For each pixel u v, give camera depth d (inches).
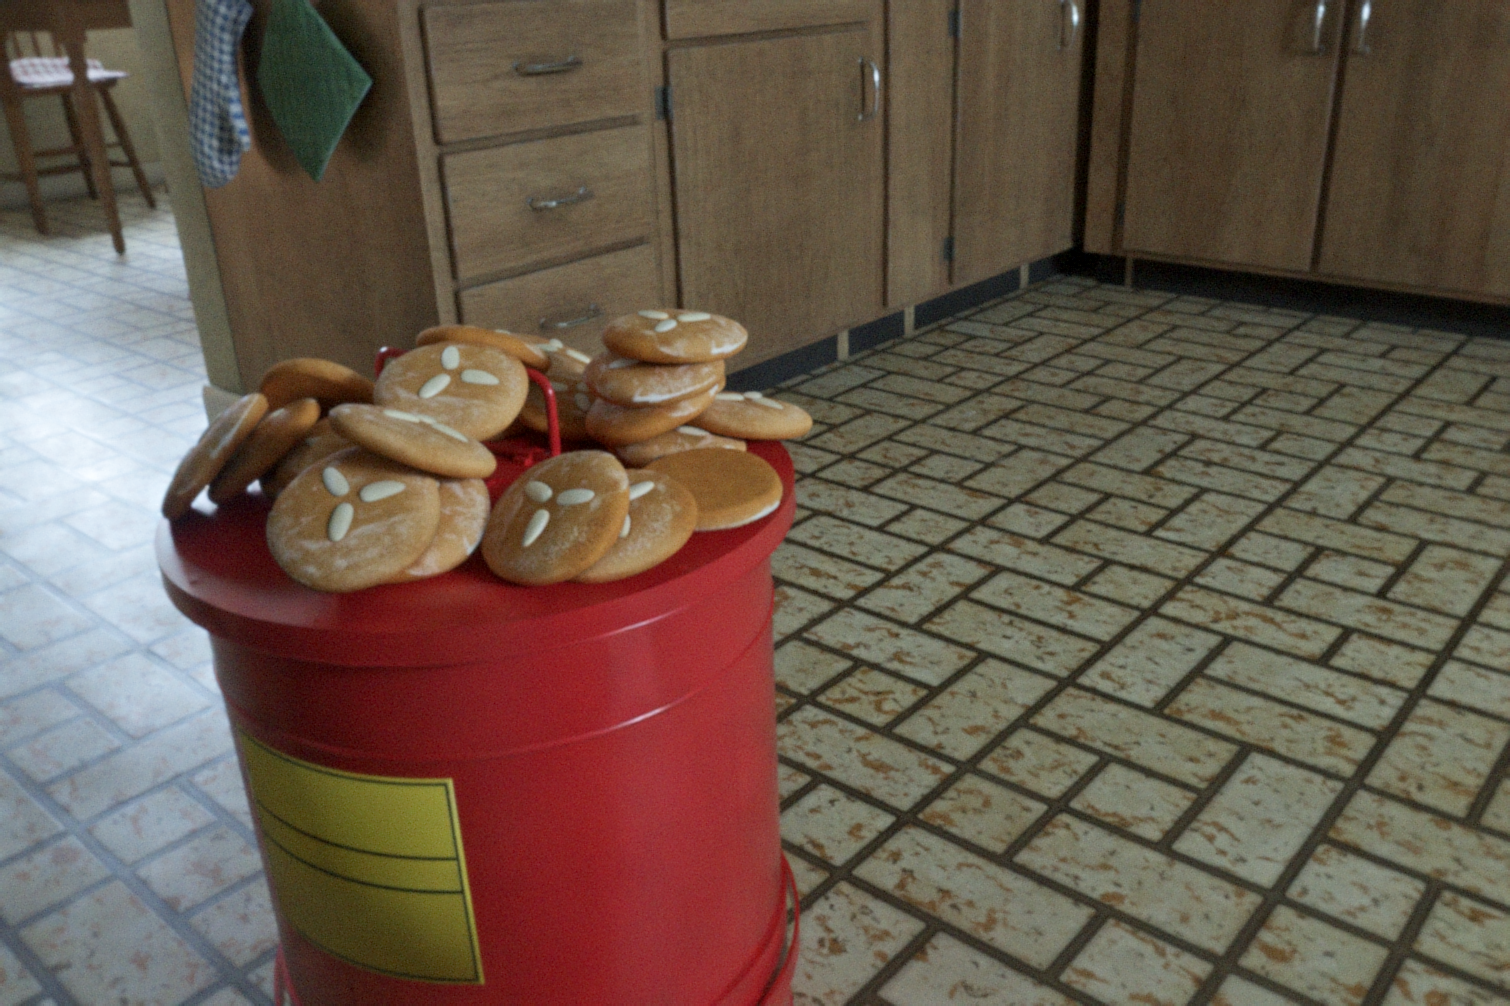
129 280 135.70
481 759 26.10
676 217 77.69
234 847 46.34
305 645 24.65
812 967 39.88
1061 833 45.50
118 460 84.45
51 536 73.15
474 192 65.83
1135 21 106.31
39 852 46.42
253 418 28.64
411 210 65.33
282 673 26.23
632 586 25.57
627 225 74.46
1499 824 45.03
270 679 26.54
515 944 28.14
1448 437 79.96
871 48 88.69
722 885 30.79
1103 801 47.11
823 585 64.11
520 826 26.96
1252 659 56.05
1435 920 40.75
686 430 31.23
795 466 79.20
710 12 75.41
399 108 63.20
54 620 63.43
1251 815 46.03
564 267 71.62
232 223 78.27
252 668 26.81
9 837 47.29
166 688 56.95
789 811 47.23
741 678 29.67
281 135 71.26
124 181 194.96
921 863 44.27
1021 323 107.66
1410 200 96.39
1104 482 75.14
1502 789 46.87
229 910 43.20
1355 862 43.47
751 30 78.41
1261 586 62.36
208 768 51.05
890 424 85.67
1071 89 111.01
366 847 27.34
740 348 31.02
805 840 45.65
